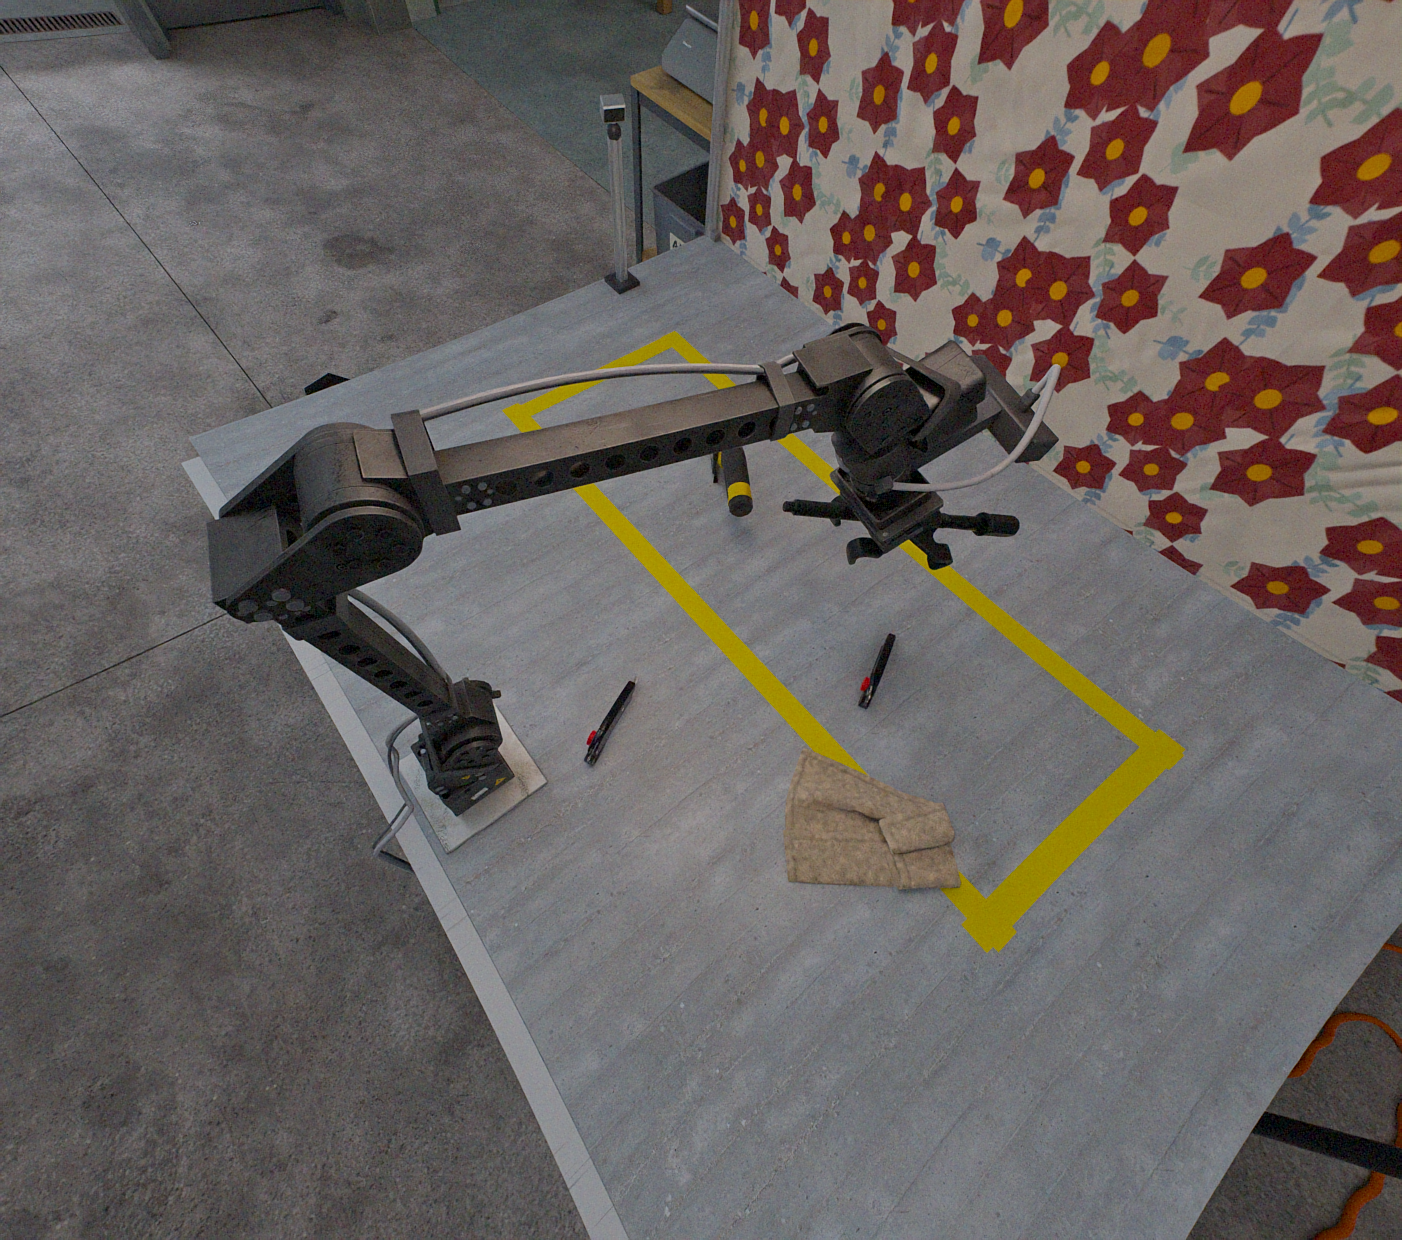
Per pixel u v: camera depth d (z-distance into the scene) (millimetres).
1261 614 1058
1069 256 998
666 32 4066
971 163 1042
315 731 1786
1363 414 856
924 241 1160
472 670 970
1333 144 772
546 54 3874
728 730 934
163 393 2412
